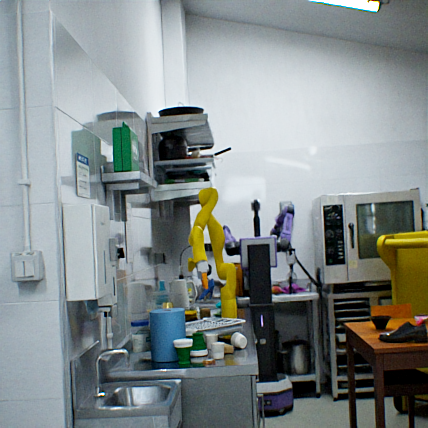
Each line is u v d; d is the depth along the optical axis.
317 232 6.330
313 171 6.792
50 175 2.348
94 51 3.118
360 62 6.796
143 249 4.377
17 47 2.336
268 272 5.742
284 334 6.775
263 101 6.830
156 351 3.069
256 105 6.832
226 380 2.877
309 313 6.701
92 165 2.945
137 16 4.633
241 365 2.876
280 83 6.826
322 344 6.132
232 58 6.851
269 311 5.721
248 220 6.811
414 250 5.268
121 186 3.208
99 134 3.129
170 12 6.250
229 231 6.201
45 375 2.336
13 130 2.356
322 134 6.799
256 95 6.834
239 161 6.825
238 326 3.651
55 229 2.344
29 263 2.285
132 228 3.968
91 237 2.388
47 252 2.343
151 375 2.891
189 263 3.540
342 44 6.807
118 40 3.802
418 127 6.760
